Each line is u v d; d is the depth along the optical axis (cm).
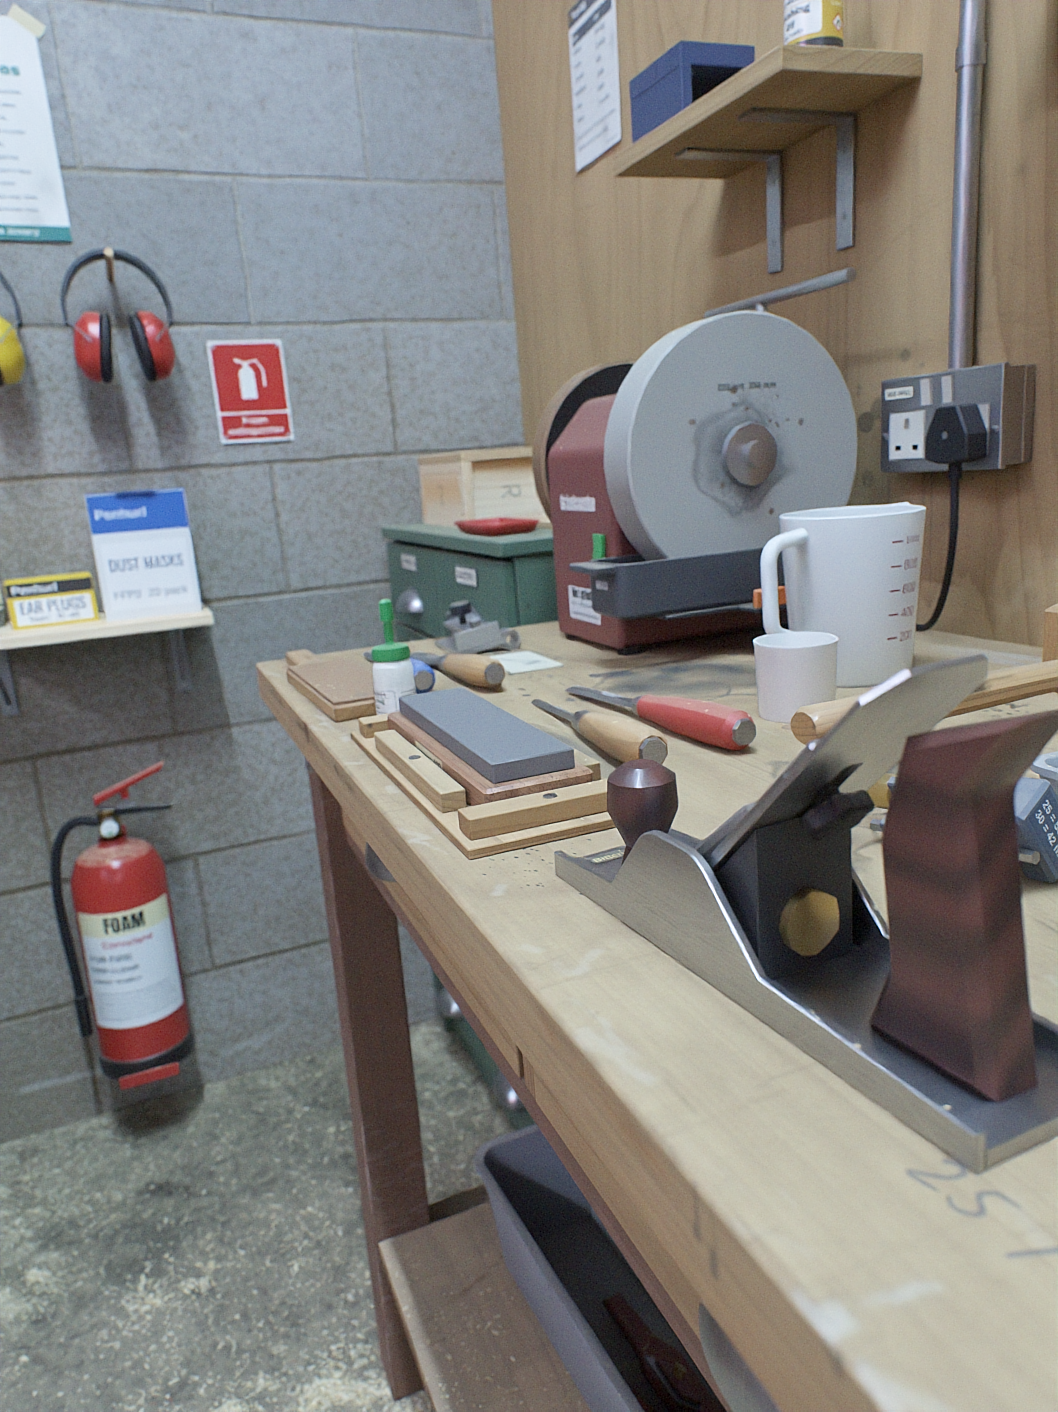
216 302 169.1
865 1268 25.0
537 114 167.0
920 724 32.9
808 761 31.9
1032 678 64.9
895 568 78.5
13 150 154.9
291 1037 197.3
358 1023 114.2
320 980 197.4
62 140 157.3
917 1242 25.7
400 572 175.2
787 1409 25.4
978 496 94.5
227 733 182.2
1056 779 49.6
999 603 94.1
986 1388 21.8
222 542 176.1
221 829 184.9
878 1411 21.7
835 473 98.2
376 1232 119.8
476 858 52.1
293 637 183.5
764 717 73.9
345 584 185.4
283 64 166.7
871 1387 22.0
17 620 155.2
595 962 40.6
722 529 94.6
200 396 170.6
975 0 85.3
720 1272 27.6
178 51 160.9
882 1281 24.6
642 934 42.3
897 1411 21.5
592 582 95.6
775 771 62.2
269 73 166.2
